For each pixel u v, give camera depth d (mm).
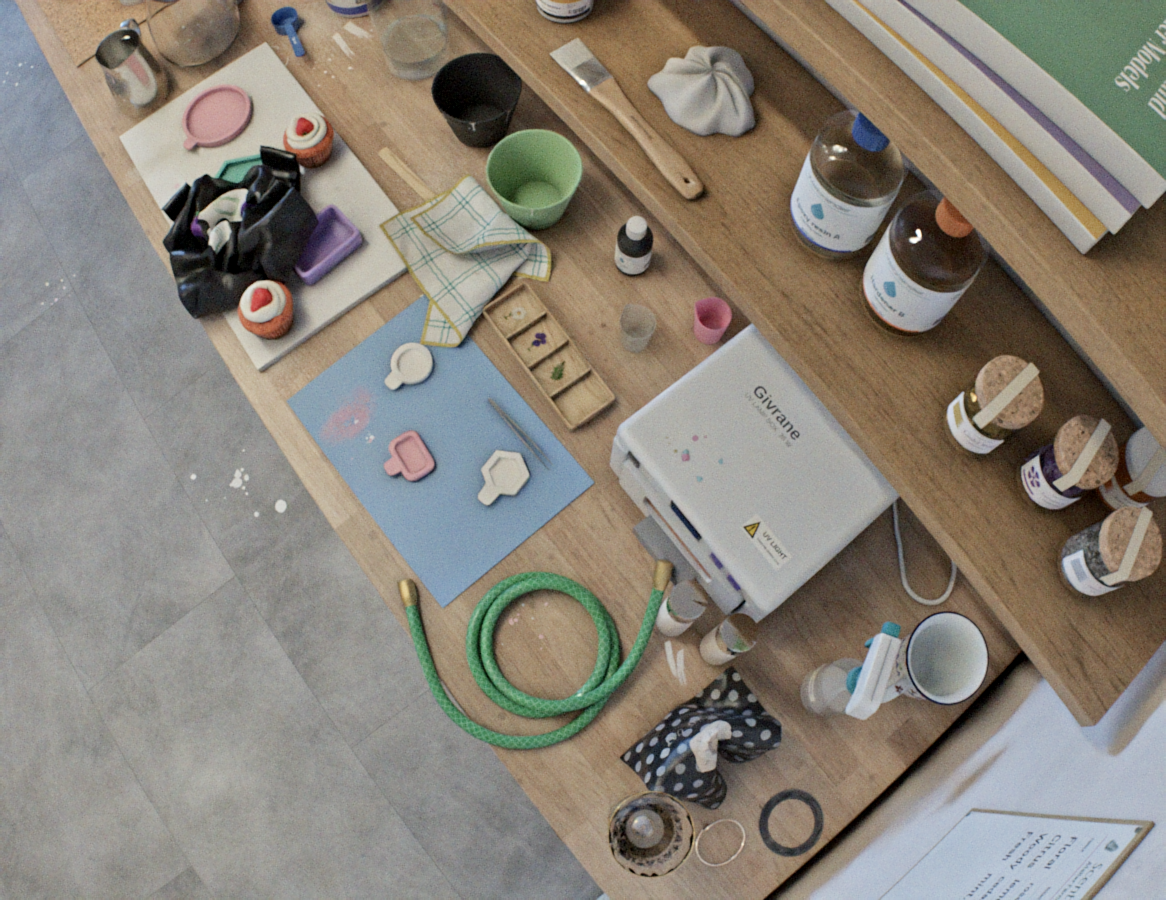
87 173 2358
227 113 1316
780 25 500
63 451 2106
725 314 1193
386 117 1328
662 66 836
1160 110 401
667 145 796
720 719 984
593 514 1147
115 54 1287
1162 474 645
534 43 844
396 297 1235
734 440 1019
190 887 1803
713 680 1086
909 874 778
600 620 1080
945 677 1052
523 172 1268
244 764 1893
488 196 1268
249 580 2018
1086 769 680
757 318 765
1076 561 658
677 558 1081
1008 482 715
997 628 1103
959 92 451
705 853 1023
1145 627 677
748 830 1031
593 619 1085
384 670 1963
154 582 2012
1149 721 653
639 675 1088
